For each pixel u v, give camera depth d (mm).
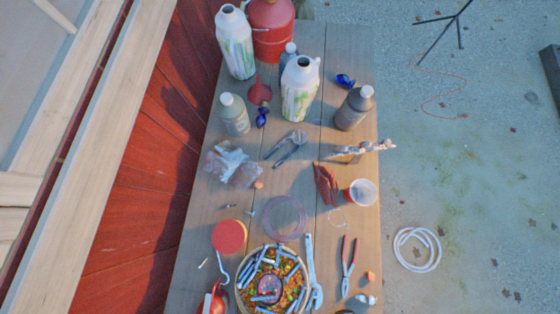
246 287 548
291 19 686
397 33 2014
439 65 1905
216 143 730
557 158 1647
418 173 1602
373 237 642
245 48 660
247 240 647
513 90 1832
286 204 669
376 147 586
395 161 1629
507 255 1434
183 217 801
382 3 2131
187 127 755
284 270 556
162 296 706
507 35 2018
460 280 1386
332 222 654
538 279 1391
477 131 1711
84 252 369
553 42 1996
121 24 424
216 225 649
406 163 1625
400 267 1406
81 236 360
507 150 1664
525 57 1940
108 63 389
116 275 476
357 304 589
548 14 2104
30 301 293
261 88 730
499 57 1938
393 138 1687
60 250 327
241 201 671
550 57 1860
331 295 595
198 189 681
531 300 1355
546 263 1421
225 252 581
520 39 2004
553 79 1821
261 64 831
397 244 1432
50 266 314
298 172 701
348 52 853
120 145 424
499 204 1537
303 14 1605
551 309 1341
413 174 1599
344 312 564
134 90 446
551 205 1537
